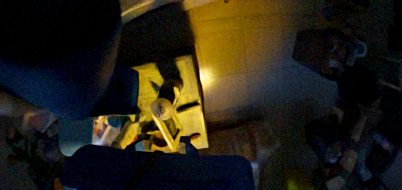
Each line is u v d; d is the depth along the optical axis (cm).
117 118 76.3
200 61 145.0
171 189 12.9
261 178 139.3
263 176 139.1
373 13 106.1
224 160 16.2
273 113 166.0
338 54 91.5
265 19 127.3
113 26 7.0
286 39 133.7
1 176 59.8
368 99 122.4
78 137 19.2
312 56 105.3
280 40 134.5
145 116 78.4
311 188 169.9
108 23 6.5
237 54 141.7
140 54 142.2
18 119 93.4
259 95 157.7
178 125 78.2
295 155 192.7
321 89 153.2
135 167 14.5
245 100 160.1
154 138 82.0
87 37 5.6
